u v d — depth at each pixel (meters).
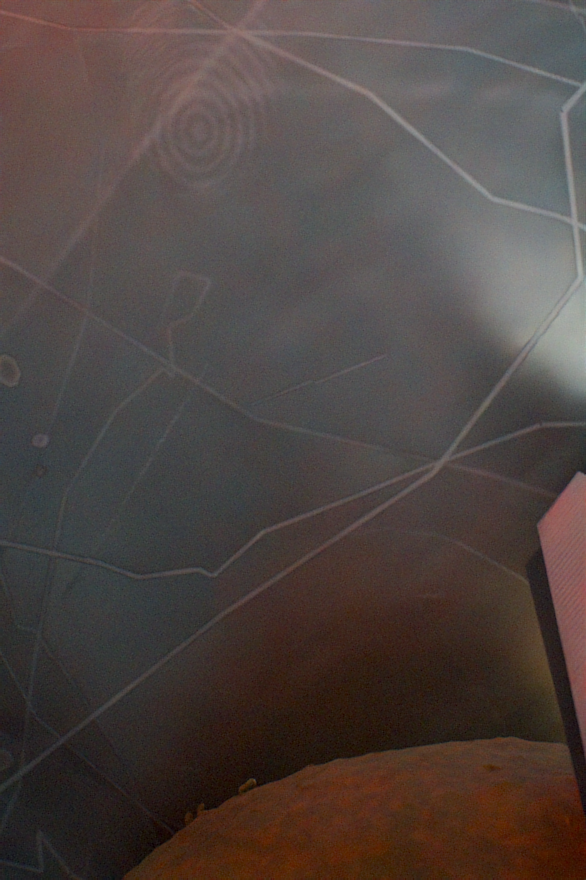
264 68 0.095
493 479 0.096
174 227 0.096
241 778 0.097
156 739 0.097
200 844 0.074
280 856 0.069
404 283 0.096
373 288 0.096
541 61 0.095
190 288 0.096
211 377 0.096
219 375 0.096
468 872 0.066
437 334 0.096
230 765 0.097
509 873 0.066
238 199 0.096
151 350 0.096
